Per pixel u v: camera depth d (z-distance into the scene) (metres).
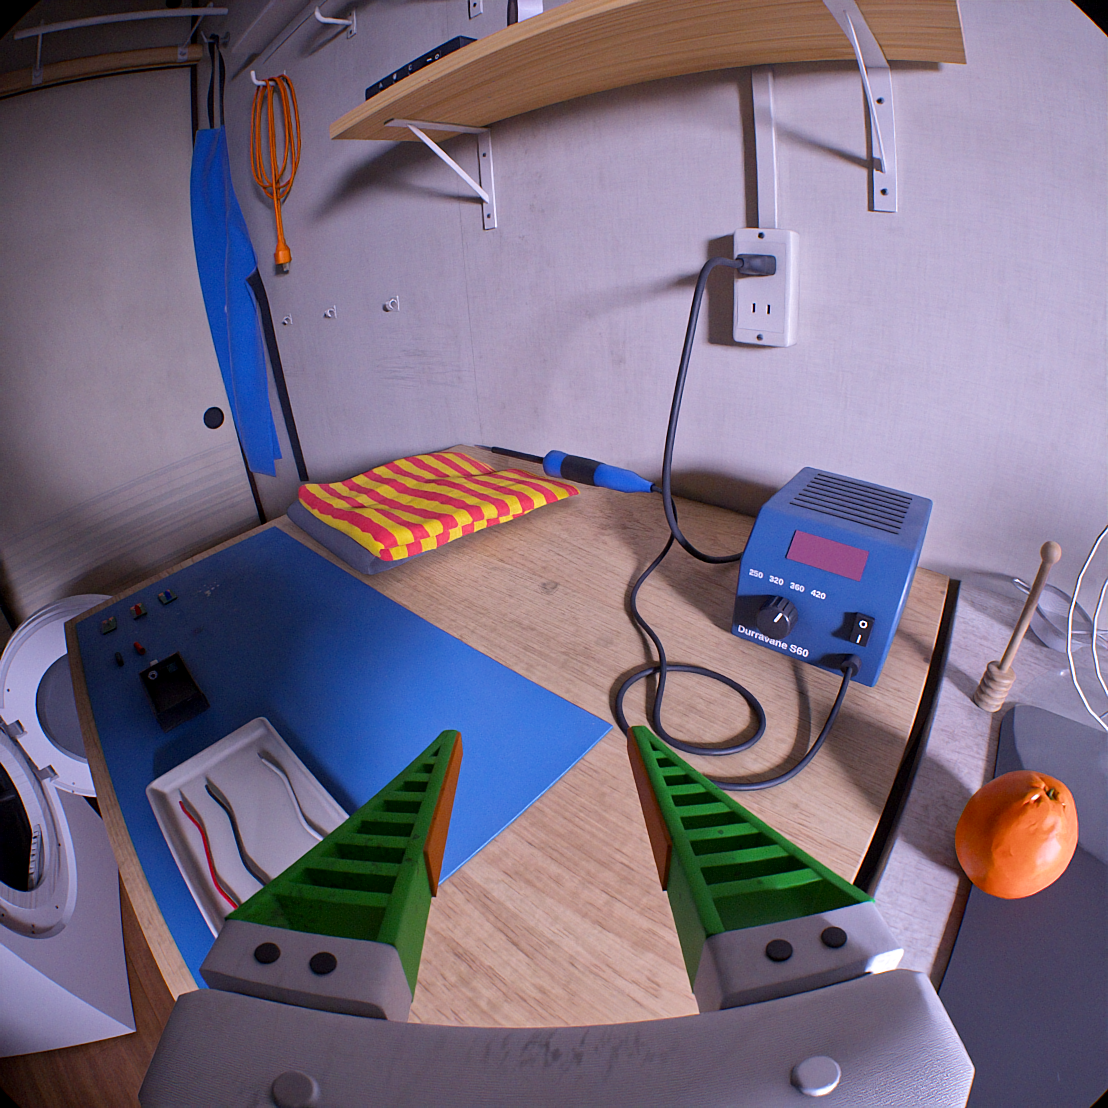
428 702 0.308
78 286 0.902
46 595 1.050
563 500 0.552
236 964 0.061
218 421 1.345
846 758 0.249
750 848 0.099
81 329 0.950
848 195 0.318
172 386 1.199
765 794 0.238
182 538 1.346
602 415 0.573
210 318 1.021
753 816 0.104
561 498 0.526
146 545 1.263
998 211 0.248
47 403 0.939
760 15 0.210
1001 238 0.257
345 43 0.545
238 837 0.216
